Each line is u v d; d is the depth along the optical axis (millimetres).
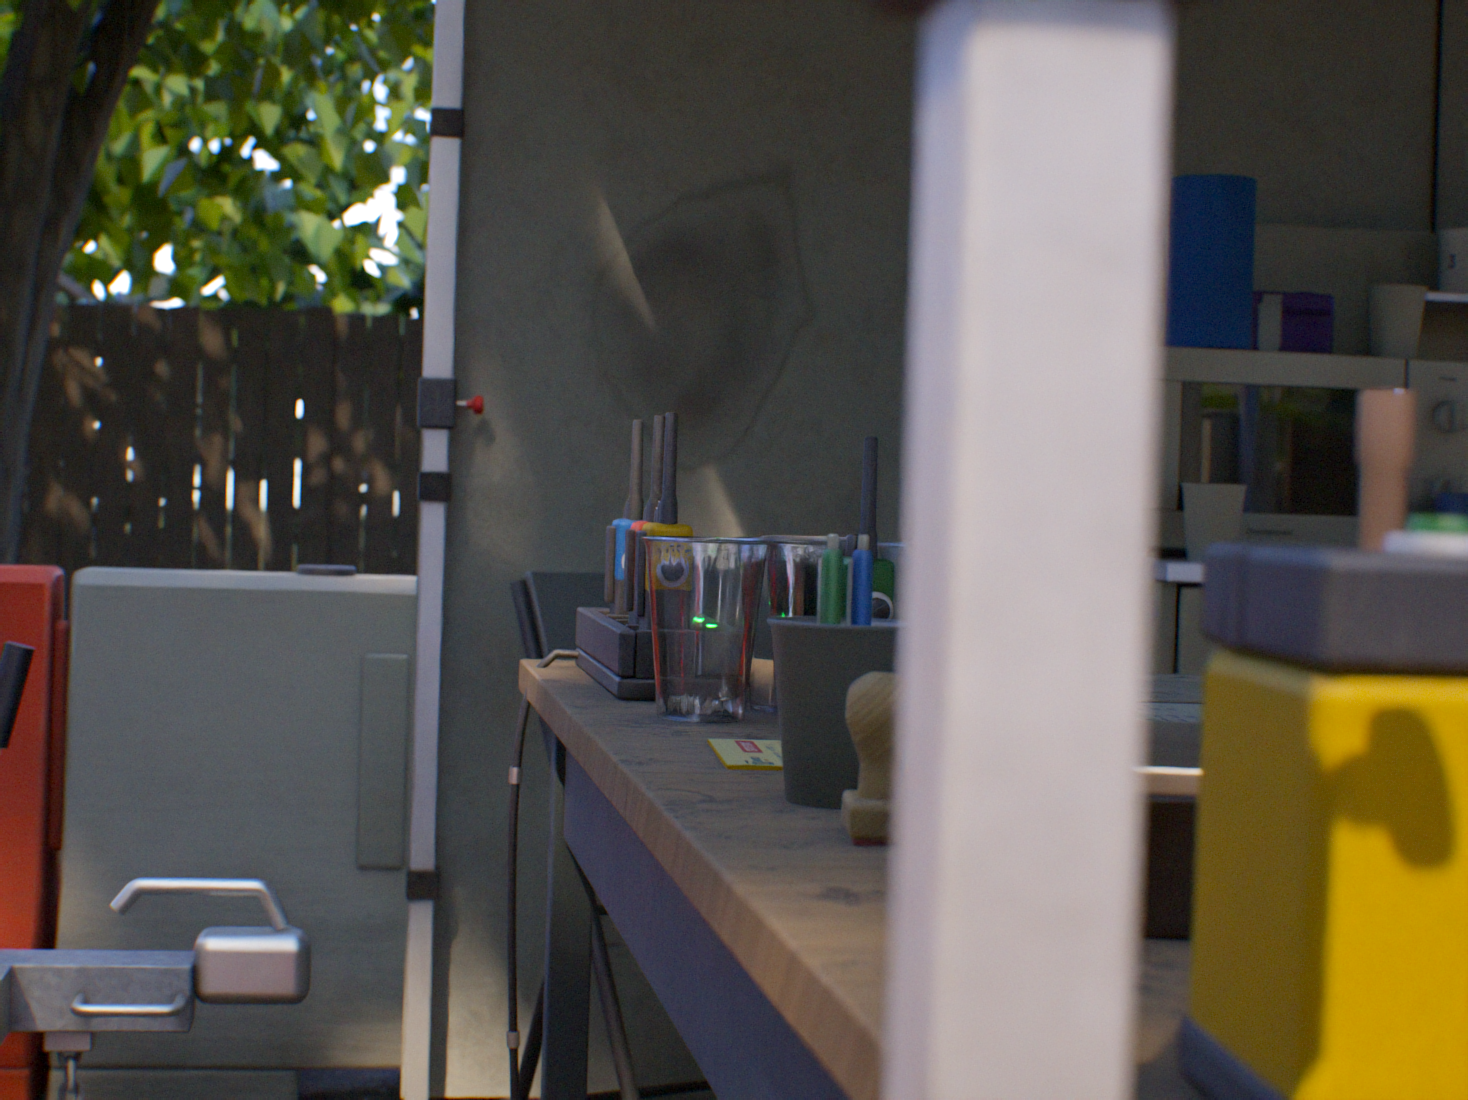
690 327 3365
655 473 1916
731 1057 1211
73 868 3449
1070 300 369
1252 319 3227
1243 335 3024
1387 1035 556
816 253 3392
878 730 1106
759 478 3384
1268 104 3499
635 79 3346
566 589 3065
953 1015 370
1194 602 2840
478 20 3313
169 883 2456
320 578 3544
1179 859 874
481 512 3329
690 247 3361
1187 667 2840
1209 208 3007
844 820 1128
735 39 3368
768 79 3379
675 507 1844
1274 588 591
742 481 3382
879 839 1093
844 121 3394
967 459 368
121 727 3471
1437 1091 557
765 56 3377
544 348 3338
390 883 3522
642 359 3359
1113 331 371
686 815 1179
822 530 3401
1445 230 3369
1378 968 555
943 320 377
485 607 3334
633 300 3355
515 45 3323
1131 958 375
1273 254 3416
